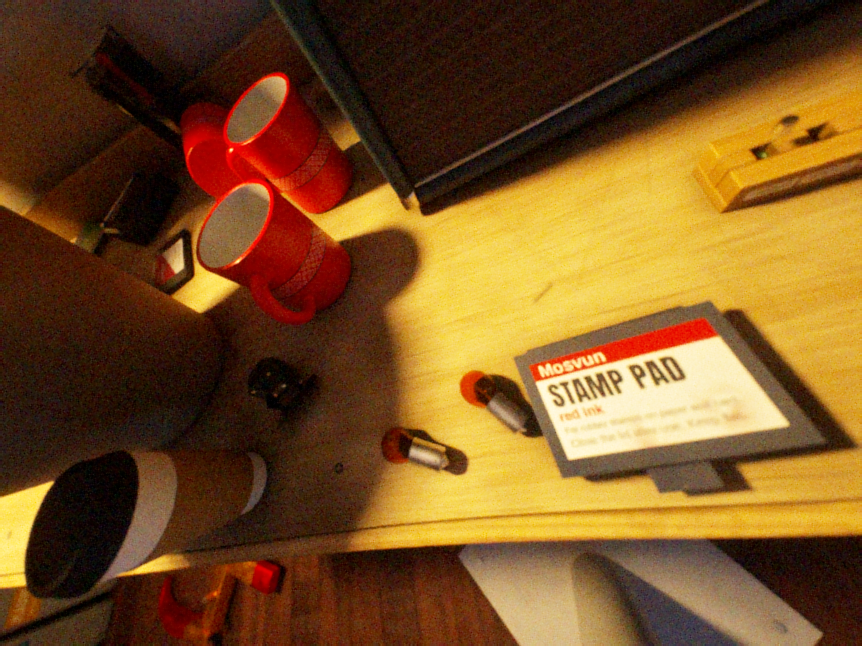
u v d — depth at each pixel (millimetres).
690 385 140
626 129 212
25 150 512
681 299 166
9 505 390
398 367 226
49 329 189
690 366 142
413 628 921
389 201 291
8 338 173
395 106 187
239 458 228
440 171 235
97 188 547
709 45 183
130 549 159
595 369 157
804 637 636
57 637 1286
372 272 270
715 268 165
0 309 172
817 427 133
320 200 311
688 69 193
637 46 184
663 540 754
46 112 469
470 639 857
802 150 149
